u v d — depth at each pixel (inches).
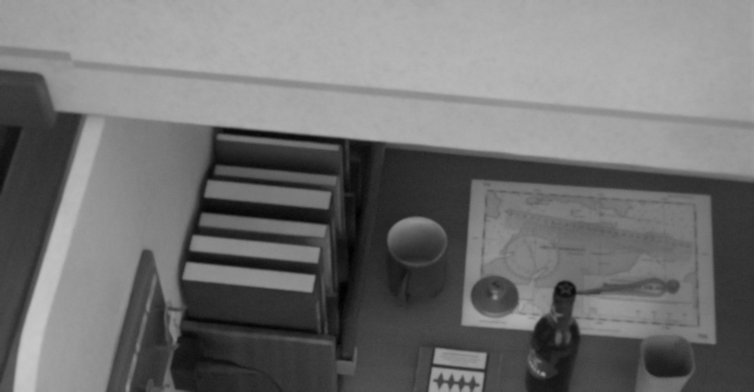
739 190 78.34
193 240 65.09
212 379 70.14
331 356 66.64
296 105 48.22
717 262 75.88
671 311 74.21
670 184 78.60
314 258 64.50
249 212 67.36
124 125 52.65
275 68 46.73
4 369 55.76
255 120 49.20
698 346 73.19
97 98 49.26
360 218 76.17
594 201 77.95
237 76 47.32
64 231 47.53
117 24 45.86
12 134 63.57
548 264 75.82
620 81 45.16
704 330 73.59
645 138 47.39
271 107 48.48
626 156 48.33
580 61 44.61
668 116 46.30
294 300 64.21
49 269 46.74
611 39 43.60
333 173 69.46
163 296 60.15
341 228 72.36
